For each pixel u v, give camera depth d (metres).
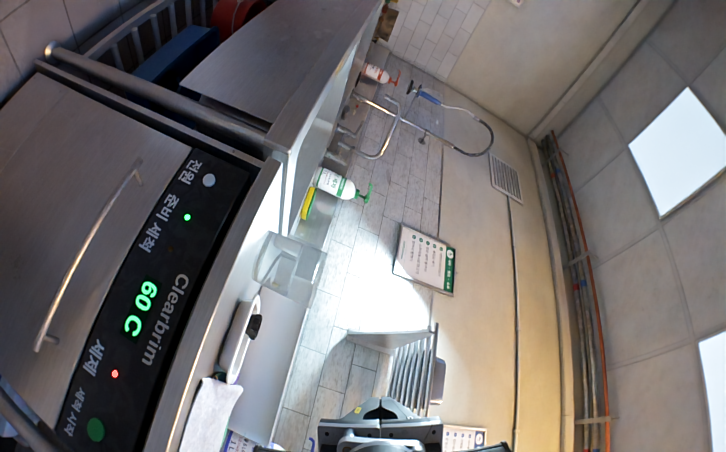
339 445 0.134
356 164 1.344
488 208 1.553
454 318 1.133
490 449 0.137
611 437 0.879
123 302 0.277
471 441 0.878
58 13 0.362
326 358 0.887
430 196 1.419
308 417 0.773
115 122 0.384
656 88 1.137
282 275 0.473
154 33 0.622
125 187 0.346
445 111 1.884
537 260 1.512
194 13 0.974
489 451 0.136
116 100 0.401
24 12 0.260
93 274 0.272
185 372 0.262
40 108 0.319
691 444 0.481
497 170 1.745
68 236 0.272
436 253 1.247
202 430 0.305
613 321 1.159
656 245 1.012
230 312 0.391
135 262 0.307
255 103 0.504
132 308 0.279
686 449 0.492
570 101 1.844
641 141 1.217
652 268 1.005
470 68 1.944
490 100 2.092
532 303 1.335
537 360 1.171
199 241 0.360
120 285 0.284
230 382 0.381
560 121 2.004
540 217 1.734
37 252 0.235
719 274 0.614
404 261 1.169
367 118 1.537
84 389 0.204
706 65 0.754
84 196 0.307
